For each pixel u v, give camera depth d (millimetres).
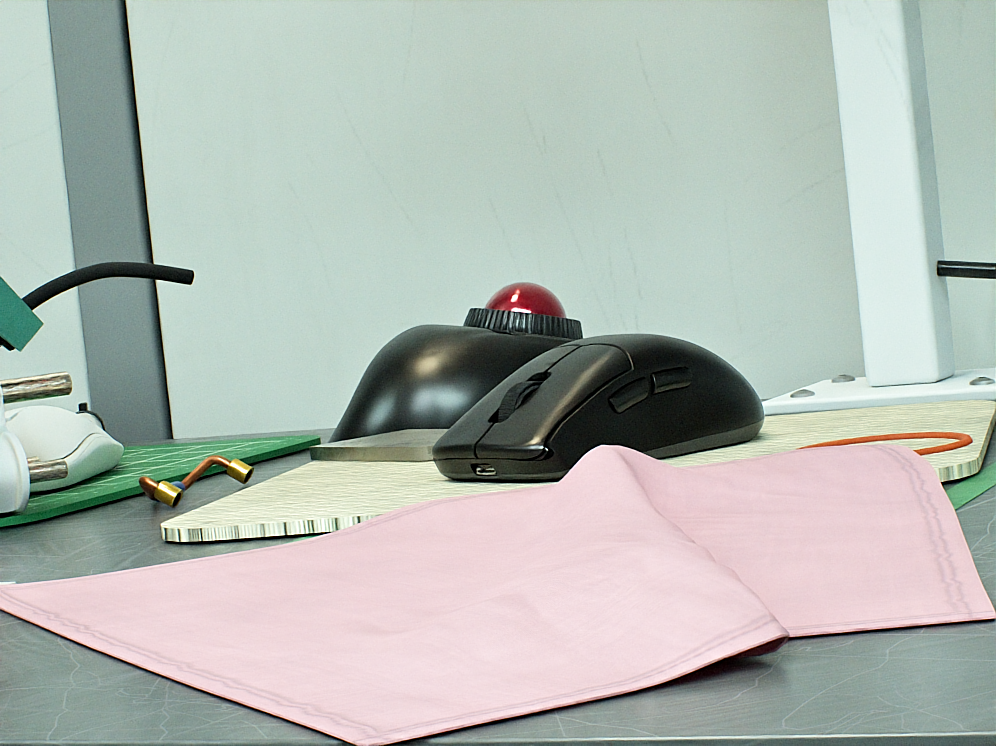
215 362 1209
